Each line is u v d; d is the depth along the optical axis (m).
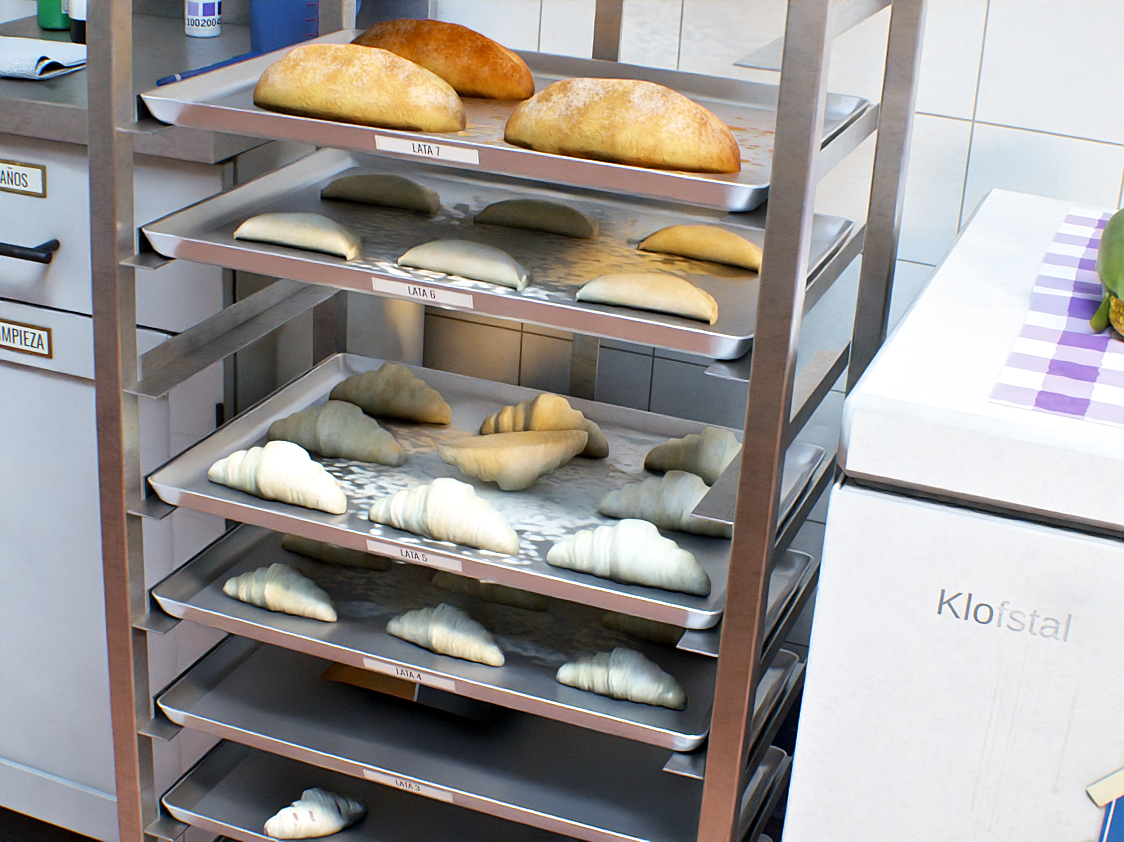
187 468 1.400
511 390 1.583
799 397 1.384
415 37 1.374
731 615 1.186
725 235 1.343
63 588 1.745
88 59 1.223
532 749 1.434
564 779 1.397
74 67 1.652
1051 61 1.634
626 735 1.274
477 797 1.336
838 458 1.111
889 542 1.110
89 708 1.789
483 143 1.233
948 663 1.123
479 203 1.459
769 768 1.604
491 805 1.337
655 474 1.467
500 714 1.449
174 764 1.771
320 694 1.491
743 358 1.164
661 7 1.755
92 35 1.215
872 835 1.186
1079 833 1.129
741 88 1.413
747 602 1.178
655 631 1.396
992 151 1.684
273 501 1.371
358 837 1.471
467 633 1.360
